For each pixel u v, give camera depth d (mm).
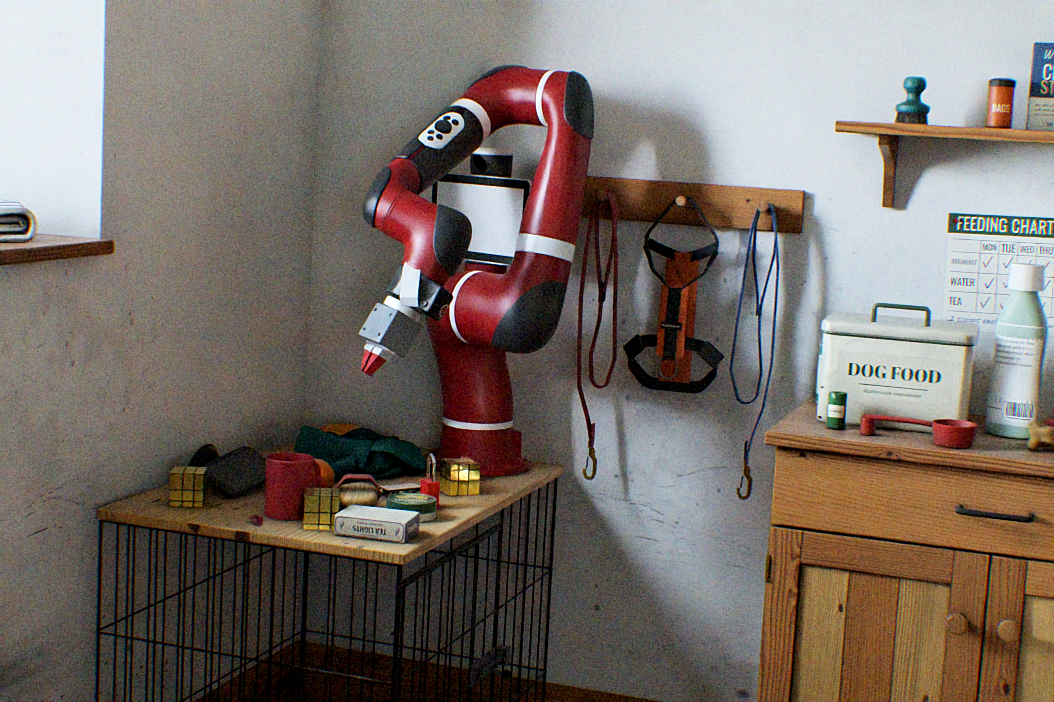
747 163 3202
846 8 3110
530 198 3078
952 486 2726
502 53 3340
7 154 2829
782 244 3197
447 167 3029
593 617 3407
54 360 2699
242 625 2753
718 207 3211
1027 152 3032
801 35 3142
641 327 3307
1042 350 2836
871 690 2814
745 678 3315
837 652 2826
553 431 3392
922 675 2783
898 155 3108
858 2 3101
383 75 3429
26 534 2673
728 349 3254
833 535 2800
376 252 3478
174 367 3049
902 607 2781
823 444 2770
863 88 3115
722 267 3240
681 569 3334
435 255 2858
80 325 2758
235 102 3165
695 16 3204
